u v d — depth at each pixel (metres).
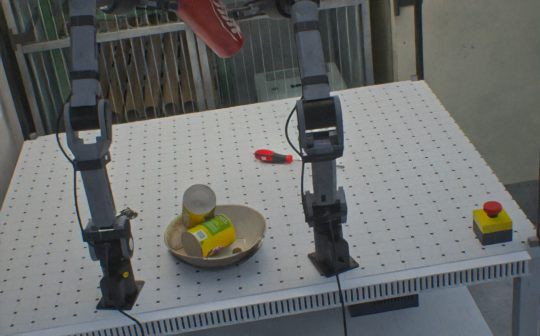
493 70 2.854
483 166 2.149
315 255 1.874
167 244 1.872
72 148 1.669
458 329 2.346
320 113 1.571
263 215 2.063
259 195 2.152
